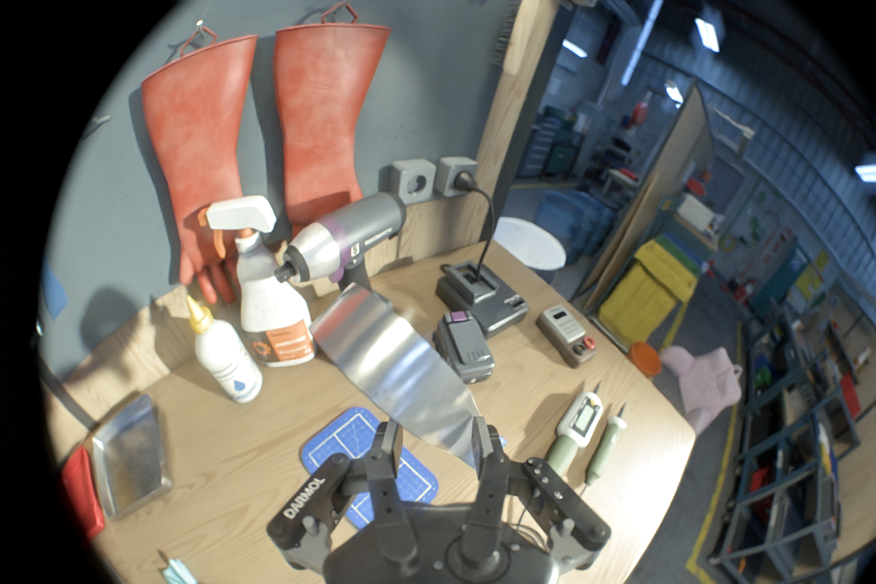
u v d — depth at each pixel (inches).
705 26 58.80
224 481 9.58
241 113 6.19
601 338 25.35
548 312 23.06
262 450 11.79
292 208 11.76
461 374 17.04
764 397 68.15
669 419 21.26
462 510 3.85
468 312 19.43
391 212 12.47
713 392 64.32
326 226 9.96
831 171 60.89
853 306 45.15
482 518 3.49
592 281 85.37
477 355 17.26
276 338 13.30
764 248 143.02
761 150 110.82
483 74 13.89
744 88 90.19
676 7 77.11
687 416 65.52
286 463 11.96
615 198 195.24
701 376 70.78
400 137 14.50
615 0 70.80
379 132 13.28
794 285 129.12
